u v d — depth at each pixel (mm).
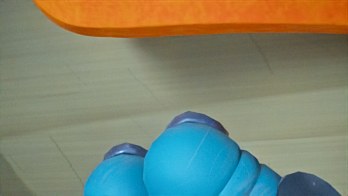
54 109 239
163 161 102
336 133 220
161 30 164
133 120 234
